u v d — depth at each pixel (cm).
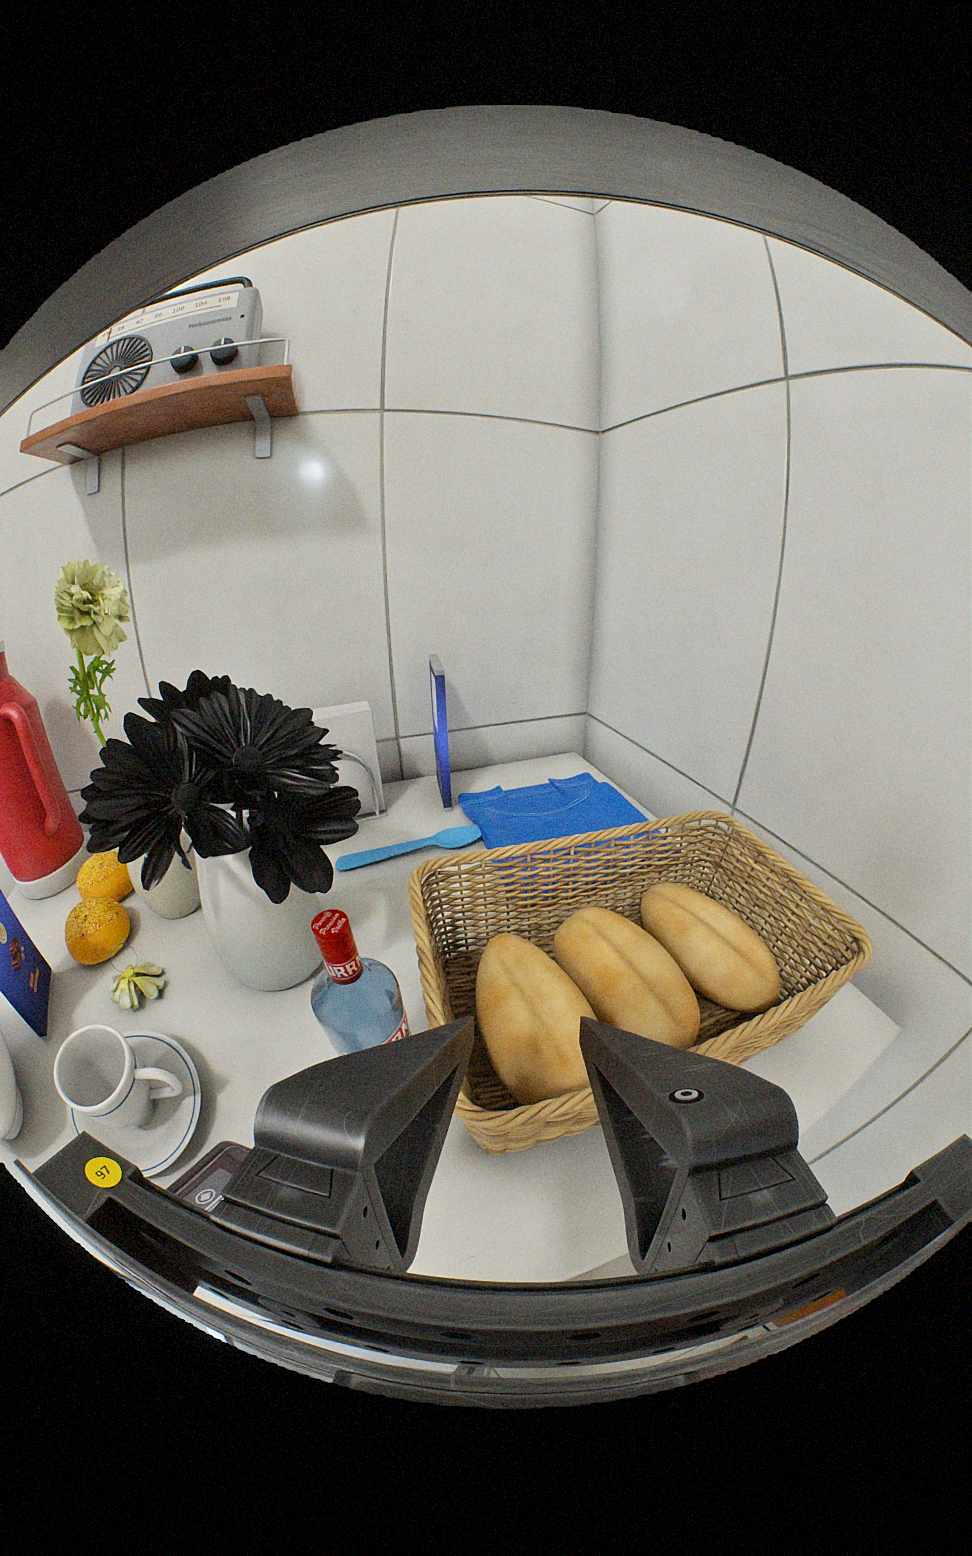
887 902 25.2
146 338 19.4
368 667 50.9
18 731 24.1
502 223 29.9
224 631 42.4
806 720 31.4
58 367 17.8
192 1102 16.9
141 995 23.9
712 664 40.5
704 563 38.6
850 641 26.4
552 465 48.4
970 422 11.9
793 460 26.3
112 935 26.2
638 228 27.2
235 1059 21.4
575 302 38.7
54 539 28.8
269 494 38.4
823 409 22.0
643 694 51.8
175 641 40.4
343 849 43.3
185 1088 17.7
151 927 30.3
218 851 27.2
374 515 43.9
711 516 36.2
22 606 29.4
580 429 47.5
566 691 62.7
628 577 50.2
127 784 18.5
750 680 36.4
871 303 12.9
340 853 42.7
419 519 45.8
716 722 41.3
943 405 13.2
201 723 22.1
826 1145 27.2
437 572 49.2
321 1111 5.1
